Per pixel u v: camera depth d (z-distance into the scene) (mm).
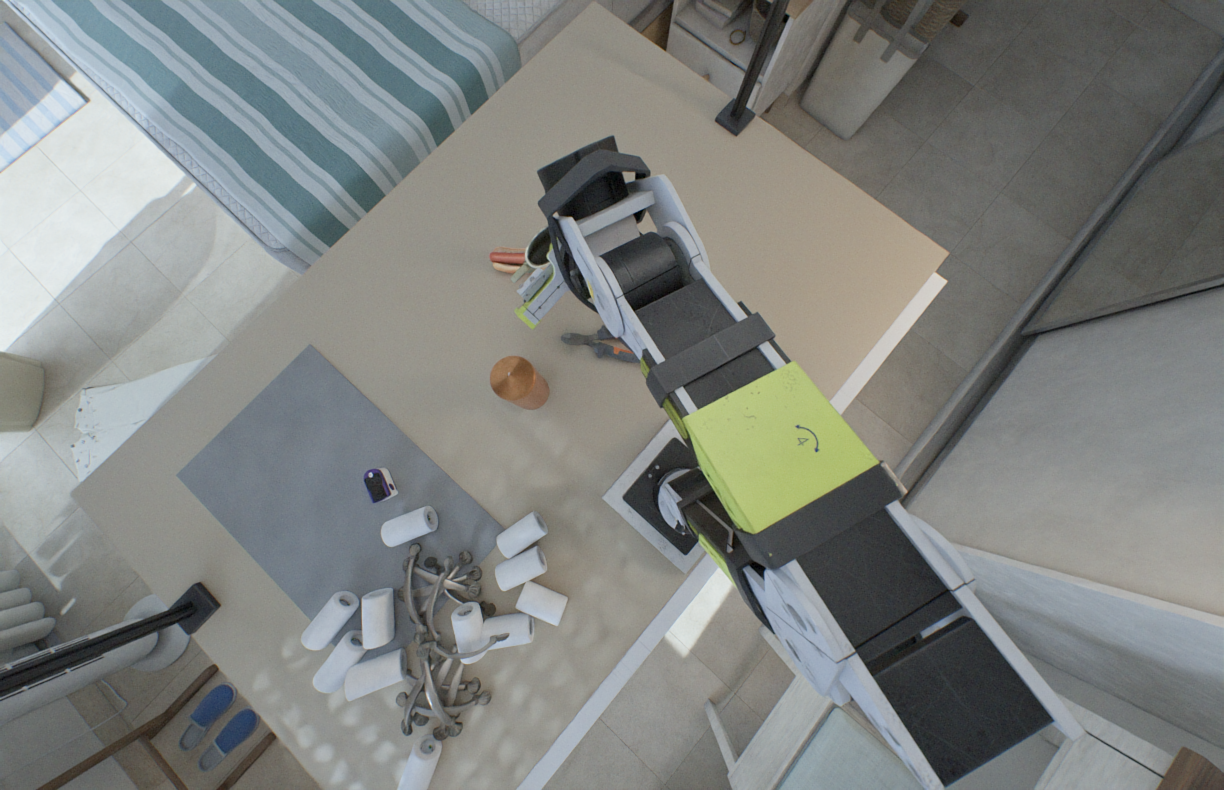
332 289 673
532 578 562
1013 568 806
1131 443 837
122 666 1174
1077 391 1035
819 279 662
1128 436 852
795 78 1467
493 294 667
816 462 164
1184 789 549
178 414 641
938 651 136
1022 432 1082
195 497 619
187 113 951
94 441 1416
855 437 165
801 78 1496
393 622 566
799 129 1586
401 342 655
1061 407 1039
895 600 144
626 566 592
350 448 626
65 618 1323
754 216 683
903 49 1223
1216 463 700
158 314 1498
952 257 1486
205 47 982
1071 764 659
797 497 159
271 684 573
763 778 895
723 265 669
